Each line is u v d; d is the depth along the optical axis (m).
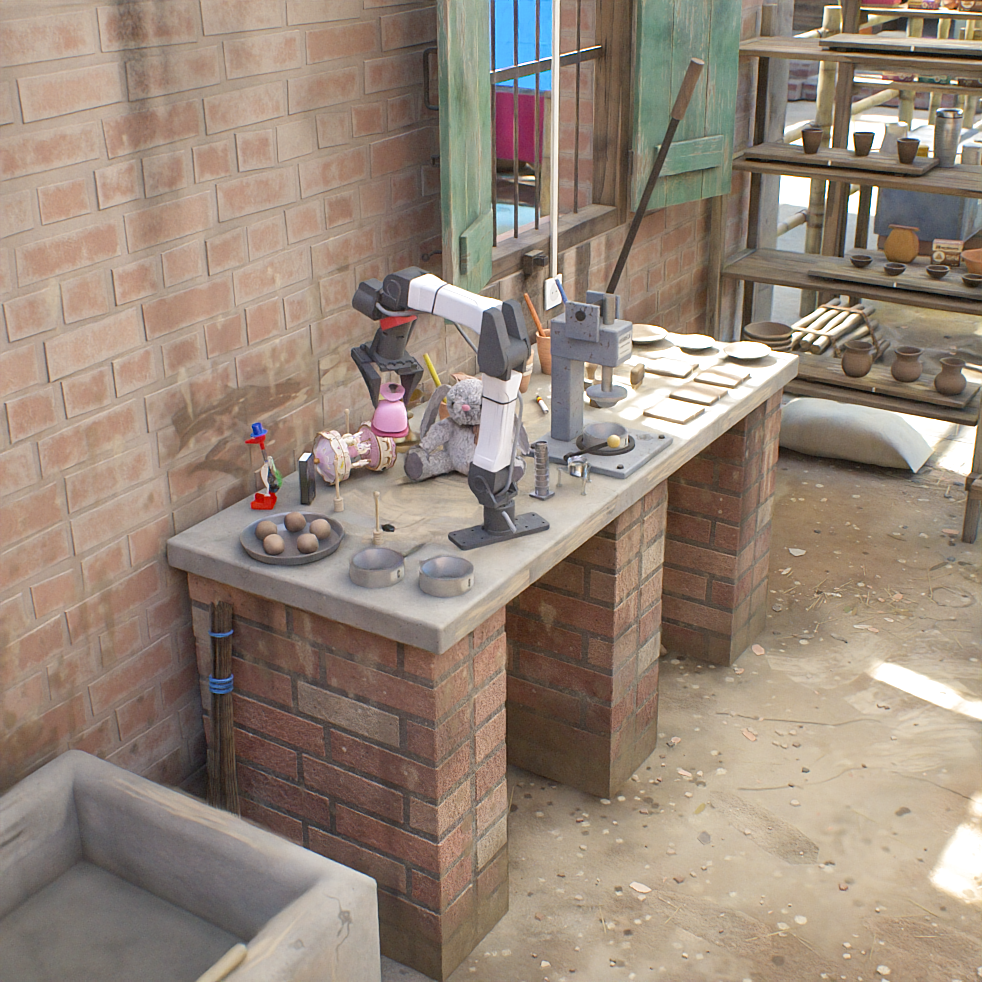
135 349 2.657
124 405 2.661
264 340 2.965
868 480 5.074
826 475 5.118
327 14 2.912
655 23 3.983
